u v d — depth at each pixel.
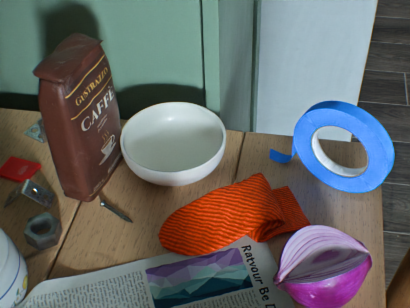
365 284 0.531
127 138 0.640
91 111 0.550
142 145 0.653
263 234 0.558
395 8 2.303
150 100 0.741
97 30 0.682
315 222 0.583
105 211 0.600
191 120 0.668
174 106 0.662
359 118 0.543
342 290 0.471
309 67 1.278
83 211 0.601
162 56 0.692
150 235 0.577
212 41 0.667
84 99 0.536
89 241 0.573
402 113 1.861
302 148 0.608
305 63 1.273
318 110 0.564
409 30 2.192
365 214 0.588
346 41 1.216
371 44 2.134
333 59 1.251
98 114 0.565
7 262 0.477
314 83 1.305
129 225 0.586
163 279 0.540
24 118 0.707
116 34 0.682
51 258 0.560
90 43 0.543
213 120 0.647
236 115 1.009
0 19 0.695
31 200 0.613
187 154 0.644
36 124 0.695
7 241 0.483
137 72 0.714
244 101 1.126
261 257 0.554
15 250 0.493
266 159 0.647
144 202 0.607
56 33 0.695
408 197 1.613
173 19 0.655
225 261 0.552
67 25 0.685
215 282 0.536
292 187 0.617
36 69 0.514
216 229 0.570
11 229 0.586
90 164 0.576
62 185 0.598
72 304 0.523
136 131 0.654
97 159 0.585
